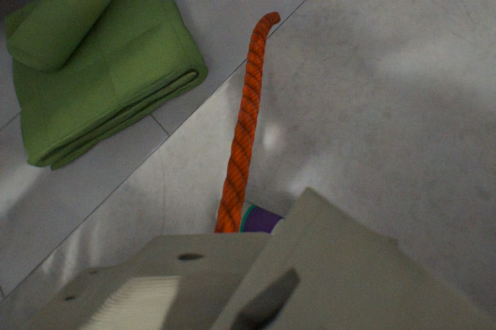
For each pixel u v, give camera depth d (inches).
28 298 8.41
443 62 7.62
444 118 7.19
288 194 7.51
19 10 63.07
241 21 54.16
